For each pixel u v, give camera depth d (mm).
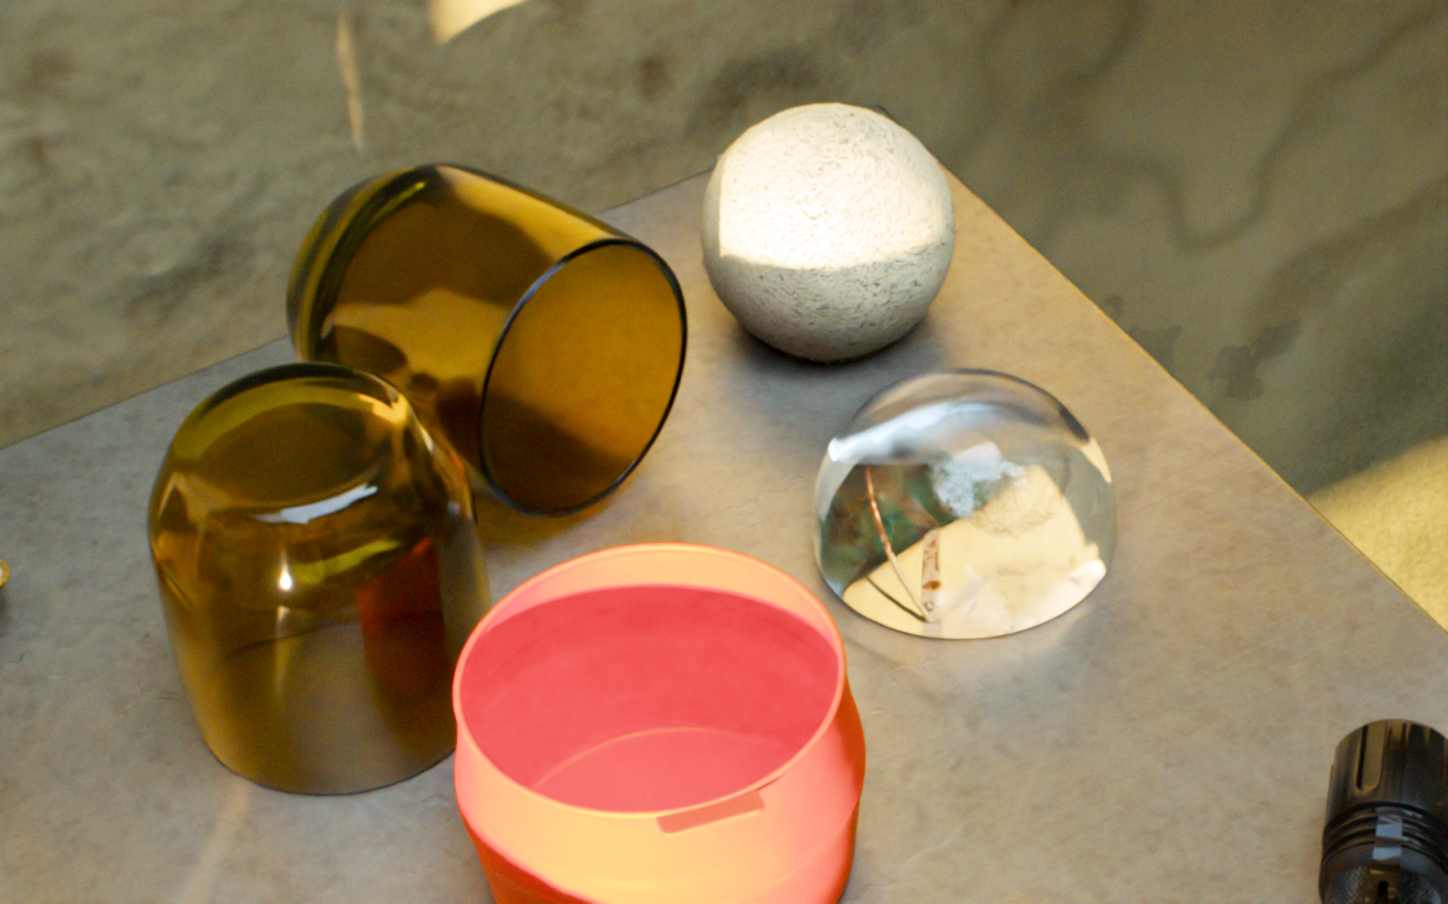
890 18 1118
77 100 972
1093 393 1008
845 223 982
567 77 1061
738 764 907
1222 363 1304
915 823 894
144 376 1039
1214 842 888
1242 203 1259
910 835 891
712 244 999
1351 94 1257
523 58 1048
